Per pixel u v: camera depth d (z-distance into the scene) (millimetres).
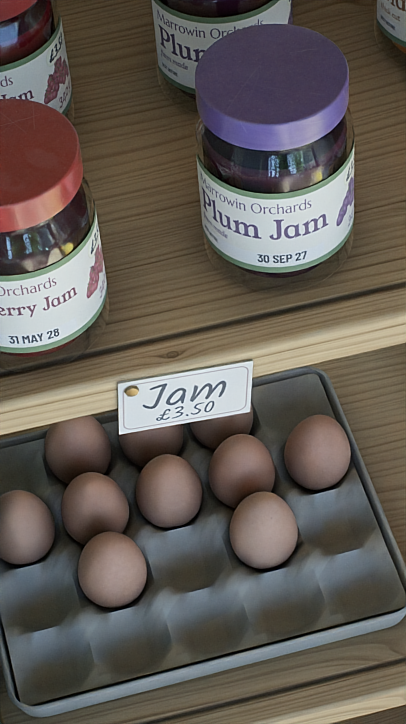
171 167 884
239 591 1098
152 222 861
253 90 760
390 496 1164
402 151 882
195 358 805
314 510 1143
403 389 1220
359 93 911
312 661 1089
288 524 1099
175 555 1134
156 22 878
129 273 840
